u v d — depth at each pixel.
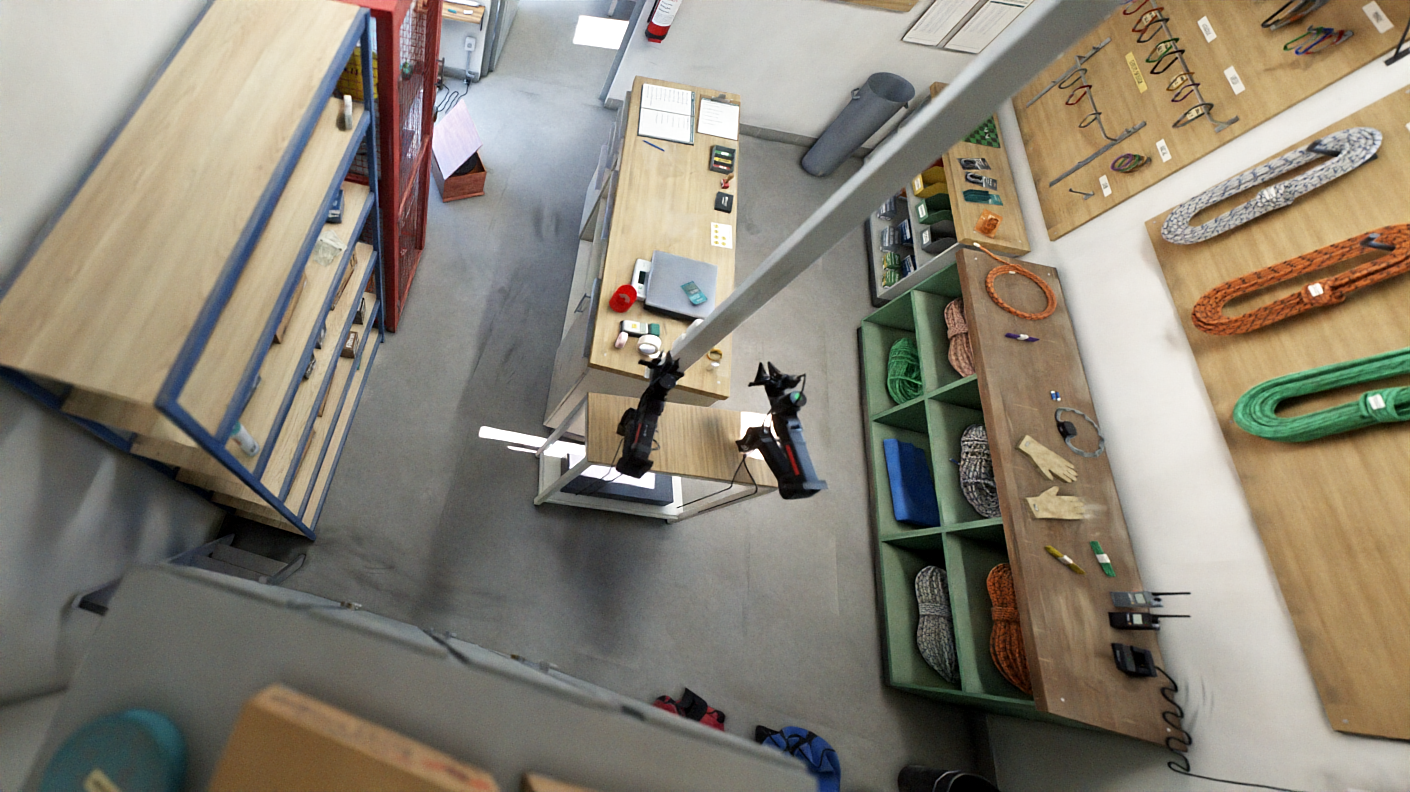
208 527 2.520
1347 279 1.632
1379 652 1.462
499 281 3.401
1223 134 2.081
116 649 0.846
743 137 3.954
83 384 0.980
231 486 1.948
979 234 2.743
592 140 3.928
